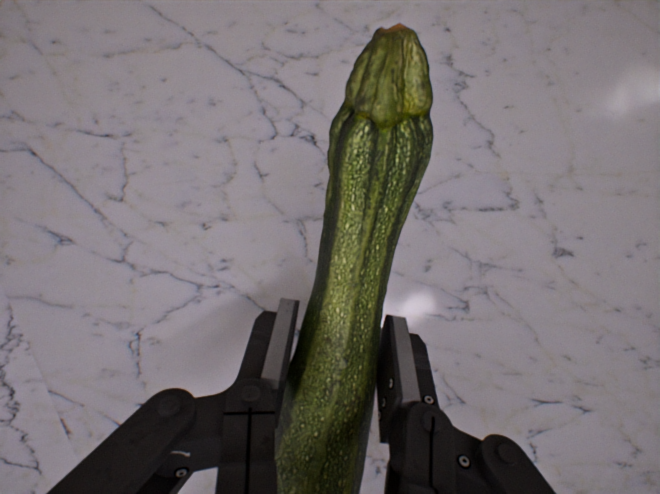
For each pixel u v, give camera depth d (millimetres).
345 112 116
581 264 251
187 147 246
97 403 224
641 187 260
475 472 99
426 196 251
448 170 254
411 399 110
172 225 239
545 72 267
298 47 258
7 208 234
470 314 243
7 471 217
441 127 257
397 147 111
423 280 244
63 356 226
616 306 249
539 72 266
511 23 270
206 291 235
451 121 258
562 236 253
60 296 230
